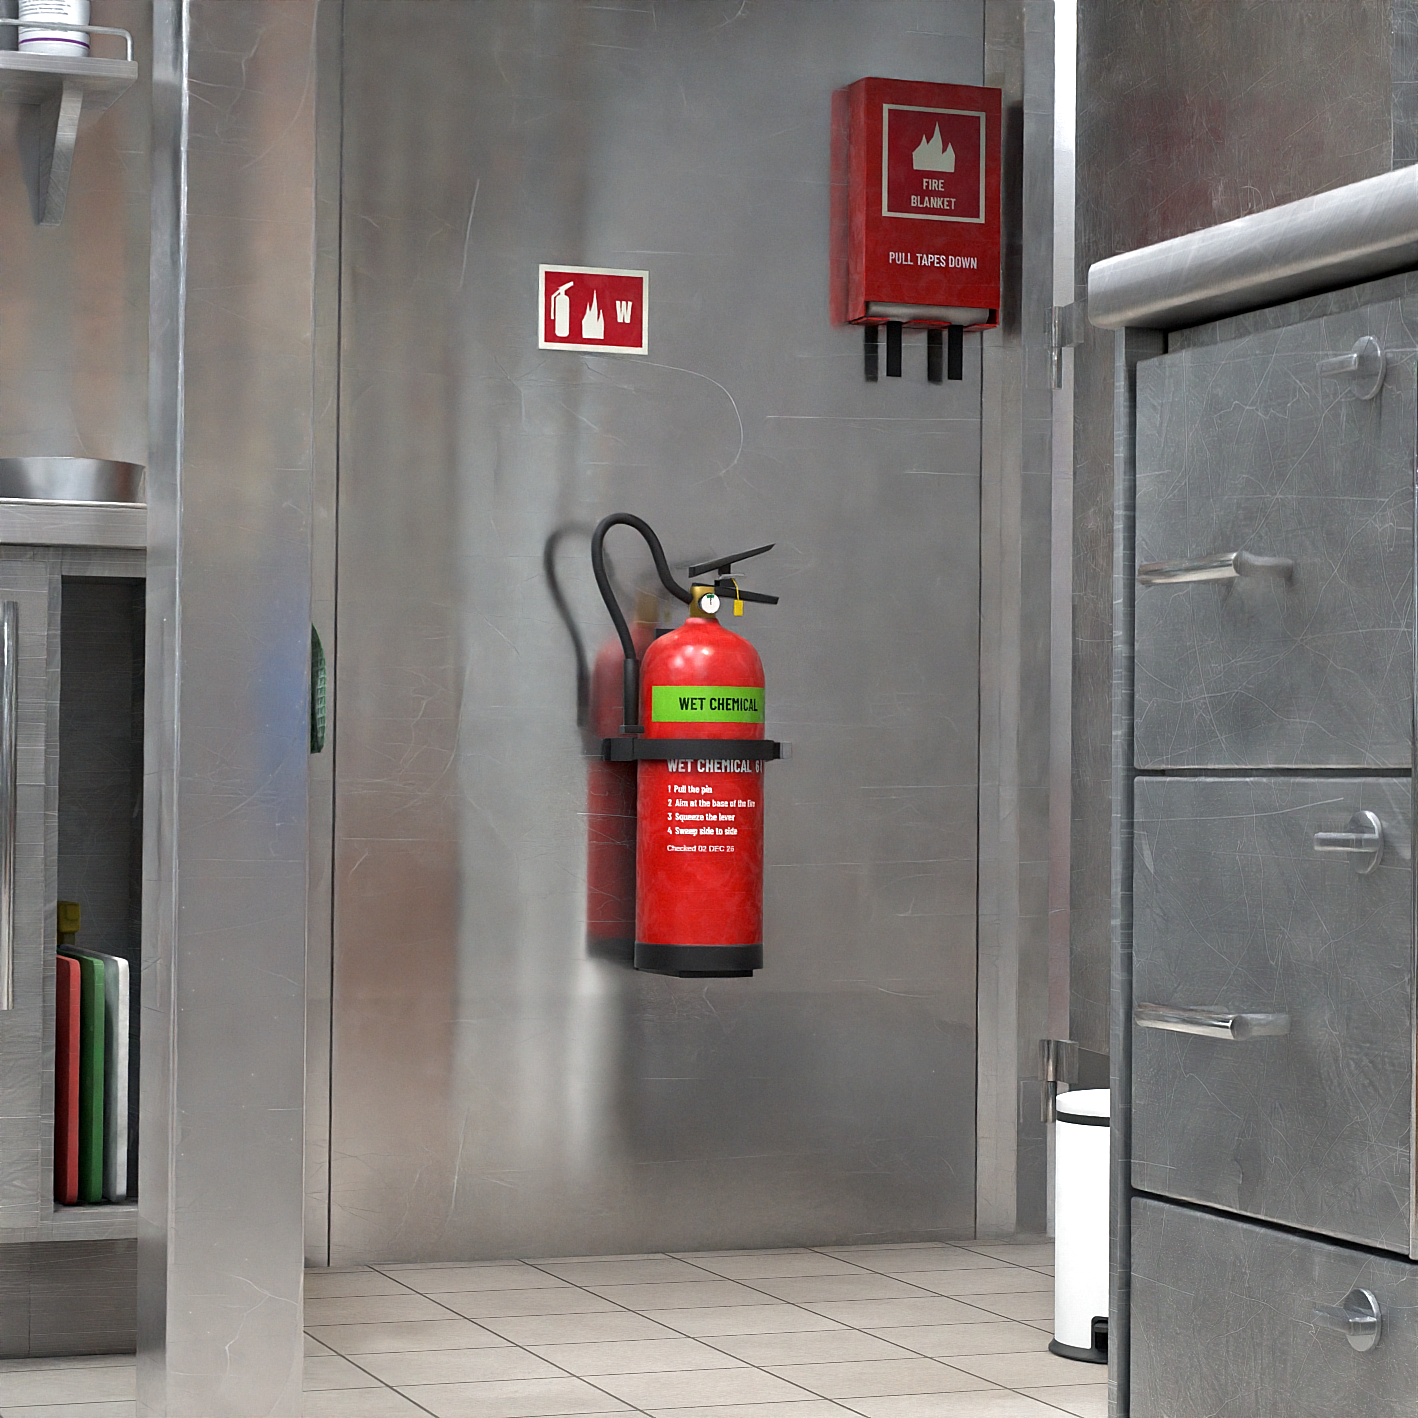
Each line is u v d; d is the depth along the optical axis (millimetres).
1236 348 1859
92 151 4250
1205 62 4096
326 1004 4334
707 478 4526
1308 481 1785
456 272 4410
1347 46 3635
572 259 4465
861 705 4597
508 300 4434
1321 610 1770
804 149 4582
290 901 3198
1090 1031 4509
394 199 4383
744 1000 4531
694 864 4327
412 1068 4372
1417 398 1600
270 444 3199
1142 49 4342
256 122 3200
